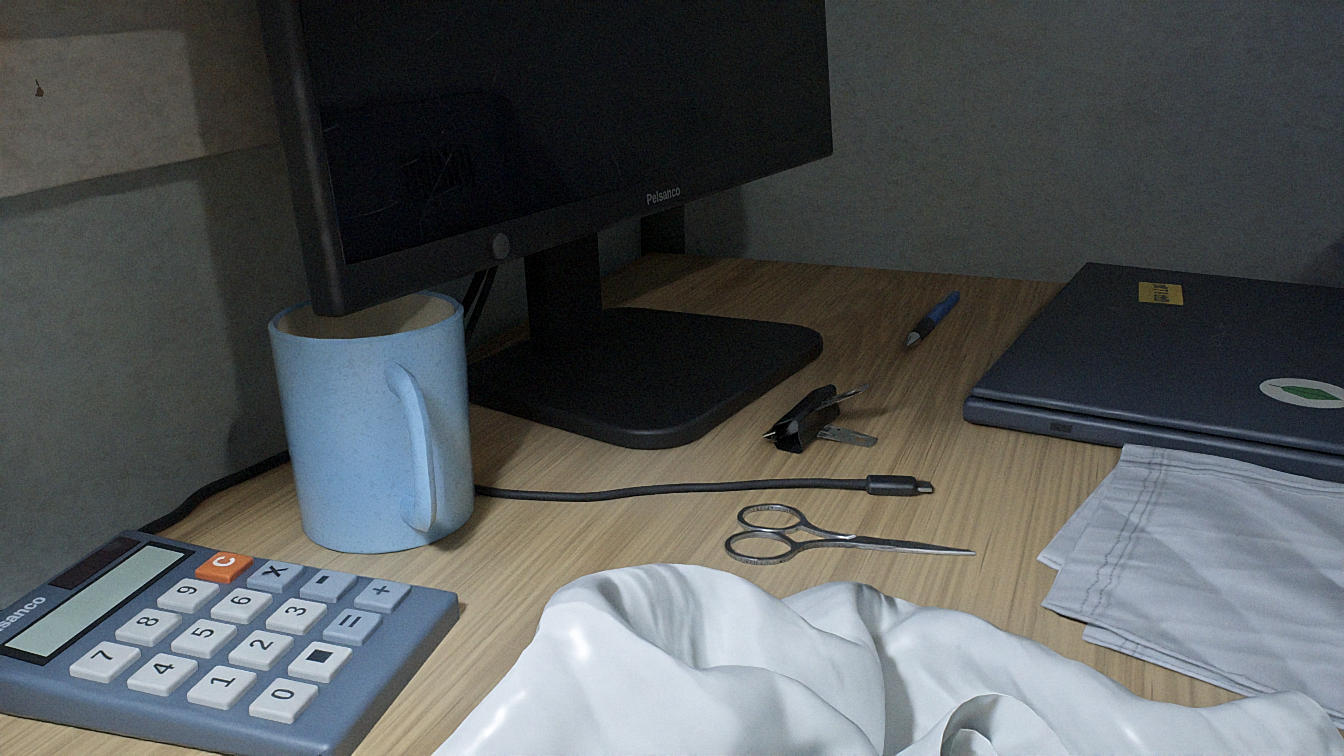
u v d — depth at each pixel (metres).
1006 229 0.913
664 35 0.630
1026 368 0.615
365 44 0.443
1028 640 0.305
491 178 0.514
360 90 0.443
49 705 0.357
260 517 0.507
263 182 0.575
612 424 0.577
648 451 0.572
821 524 0.491
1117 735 0.271
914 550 0.463
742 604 0.302
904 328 0.768
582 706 0.241
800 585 0.441
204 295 0.546
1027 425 0.578
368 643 0.385
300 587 0.418
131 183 0.497
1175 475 0.513
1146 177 0.860
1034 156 0.887
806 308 0.820
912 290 0.862
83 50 0.450
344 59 0.435
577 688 0.241
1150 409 0.552
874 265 0.965
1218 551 0.442
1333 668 0.365
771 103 0.749
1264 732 0.263
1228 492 0.492
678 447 0.576
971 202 0.917
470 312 0.777
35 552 0.471
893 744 0.321
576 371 0.657
